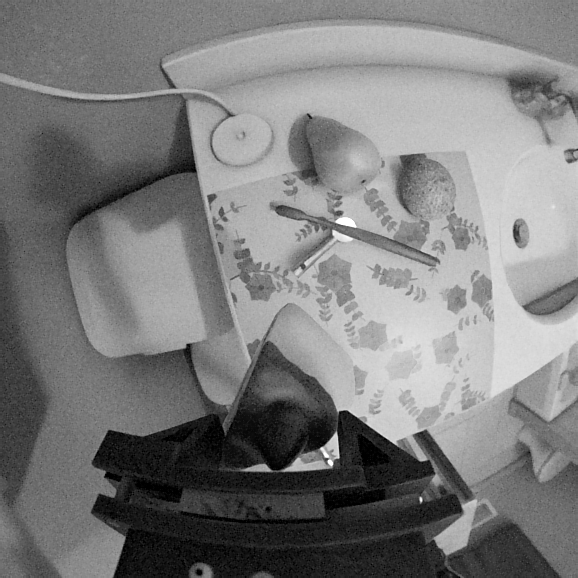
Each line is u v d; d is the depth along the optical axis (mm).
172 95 259
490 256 299
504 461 1426
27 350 342
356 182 237
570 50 155
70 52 116
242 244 289
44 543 189
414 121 271
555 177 353
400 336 309
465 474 1409
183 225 497
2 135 149
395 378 317
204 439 93
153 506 54
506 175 282
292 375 123
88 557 246
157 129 329
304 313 172
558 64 179
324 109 269
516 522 932
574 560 495
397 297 302
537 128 269
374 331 307
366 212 287
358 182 239
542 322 322
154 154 409
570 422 835
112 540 326
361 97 266
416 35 188
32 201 325
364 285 299
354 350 310
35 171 253
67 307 499
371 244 275
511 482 1266
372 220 289
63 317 478
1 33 63
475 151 277
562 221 399
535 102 233
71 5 77
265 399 118
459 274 300
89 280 505
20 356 319
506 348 320
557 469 953
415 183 255
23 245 370
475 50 199
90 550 261
